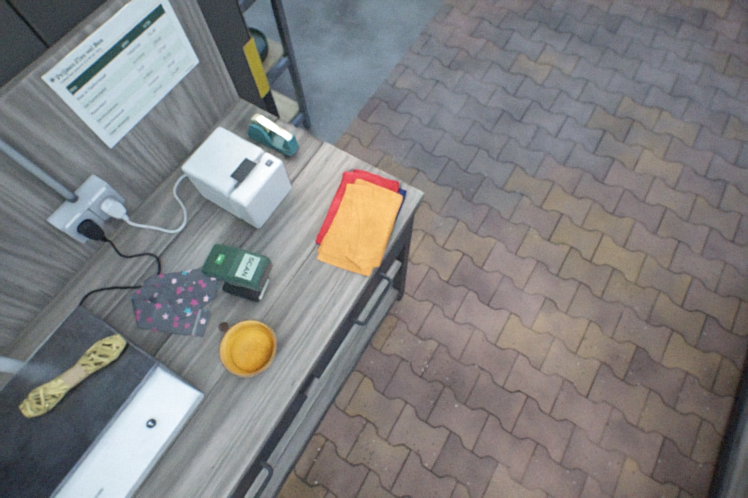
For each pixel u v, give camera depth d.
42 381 0.878
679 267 1.998
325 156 1.200
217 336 1.010
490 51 2.537
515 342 1.880
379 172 1.176
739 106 2.343
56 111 0.848
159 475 0.902
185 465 0.908
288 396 0.956
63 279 1.055
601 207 2.125
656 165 2.212
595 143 2.271
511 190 2.173
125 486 0.855
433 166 2.238
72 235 0.961
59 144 0.885
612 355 1.852
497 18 2.638
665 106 2.354
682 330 1.888
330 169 1.183
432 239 2.077
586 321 1.910
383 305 1.786
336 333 1.042
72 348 0.902
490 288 1.976
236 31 1.183
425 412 1.777
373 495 1.668
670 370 1.825
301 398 1.050
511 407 1.779
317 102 2.417
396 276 1.676
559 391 1.799
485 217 2.117
